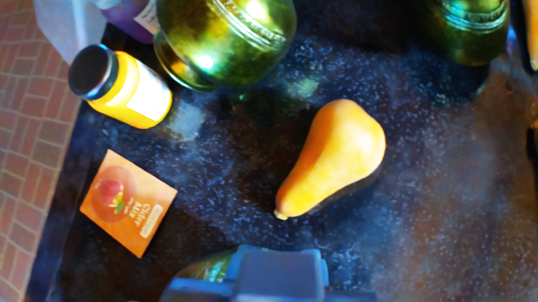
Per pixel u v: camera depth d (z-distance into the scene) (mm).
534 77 140
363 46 289
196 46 293
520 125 161
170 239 402
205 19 277
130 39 488
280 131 341
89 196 481
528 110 151
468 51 167
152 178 425
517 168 163
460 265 199
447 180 221
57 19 898
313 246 301
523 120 157
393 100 266
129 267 430
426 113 241
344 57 303
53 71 2072
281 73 347
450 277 204
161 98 409
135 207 430
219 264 255
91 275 464
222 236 364
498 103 182
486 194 189
